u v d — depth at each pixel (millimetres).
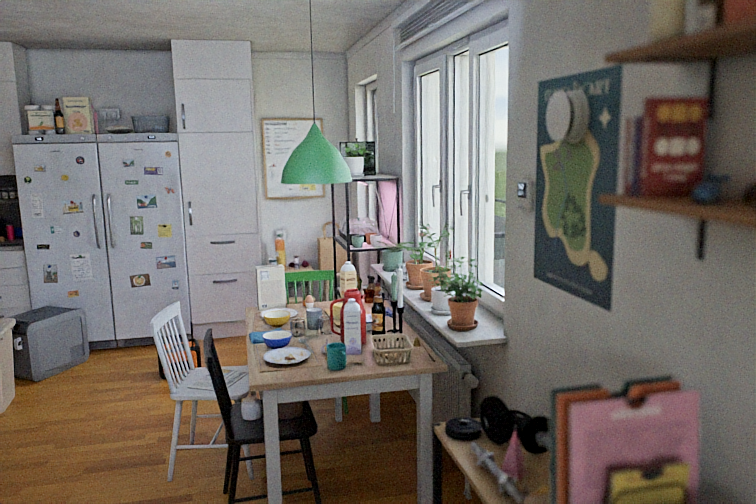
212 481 3119
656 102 1348
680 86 1492
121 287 5067
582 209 1950
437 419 3265
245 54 5035
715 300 1420
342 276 3575
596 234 1881
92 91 5374
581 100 1897
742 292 1341
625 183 1465
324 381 2468
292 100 5759
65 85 5320
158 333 3084
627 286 1744
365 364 2608
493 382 2747
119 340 5180
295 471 3200
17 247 4867
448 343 3336
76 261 4957
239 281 5320
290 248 5980
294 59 5703
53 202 4850
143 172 4960
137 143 4916
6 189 5292
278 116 5754
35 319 4534
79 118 4960
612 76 1757
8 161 5009
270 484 2541
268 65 5661
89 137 4837
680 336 1542
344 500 2934
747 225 1051
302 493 3001
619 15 1711
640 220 1671
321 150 2857
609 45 1764
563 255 2082
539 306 2275
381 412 3880
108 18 4057
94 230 4950
